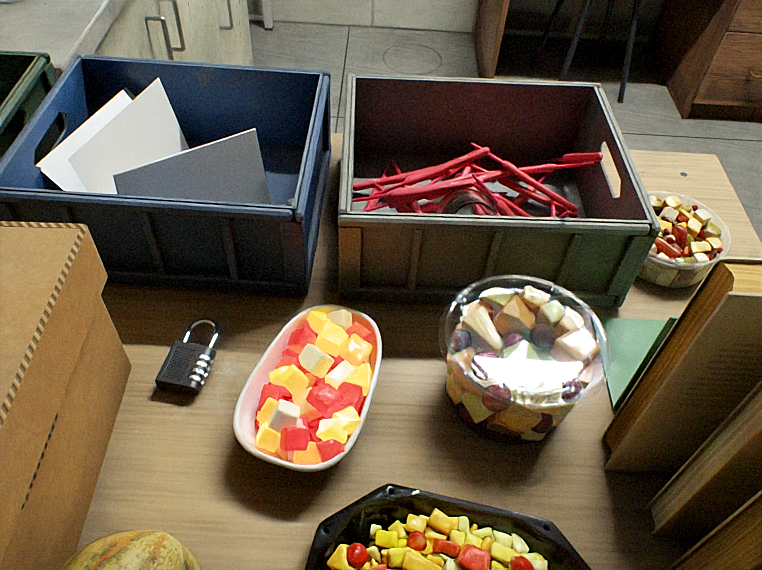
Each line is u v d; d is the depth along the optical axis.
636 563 0.504
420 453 0.558
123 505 0.518
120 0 1.047
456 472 0.548
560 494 0.539
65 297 0.445
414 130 0.788
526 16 2.765
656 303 0.685
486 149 0.720
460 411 0.568
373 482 0.539
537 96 0.752
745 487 0.445
